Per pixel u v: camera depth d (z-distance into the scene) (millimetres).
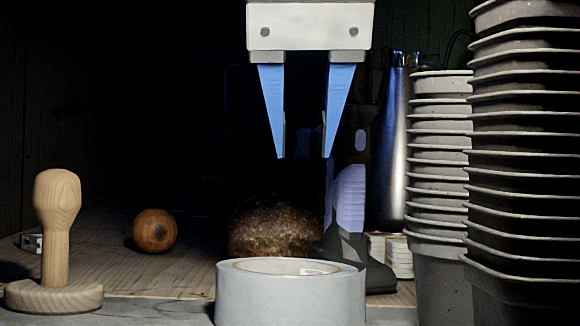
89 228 1342
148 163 2730
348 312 663
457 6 1982
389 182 1453
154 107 2727
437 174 529
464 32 1402
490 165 418
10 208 2734
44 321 673
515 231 392
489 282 411
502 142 405
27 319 677
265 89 617
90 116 2727
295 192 1088
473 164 446
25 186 2732
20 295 696
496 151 403
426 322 548
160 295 804
